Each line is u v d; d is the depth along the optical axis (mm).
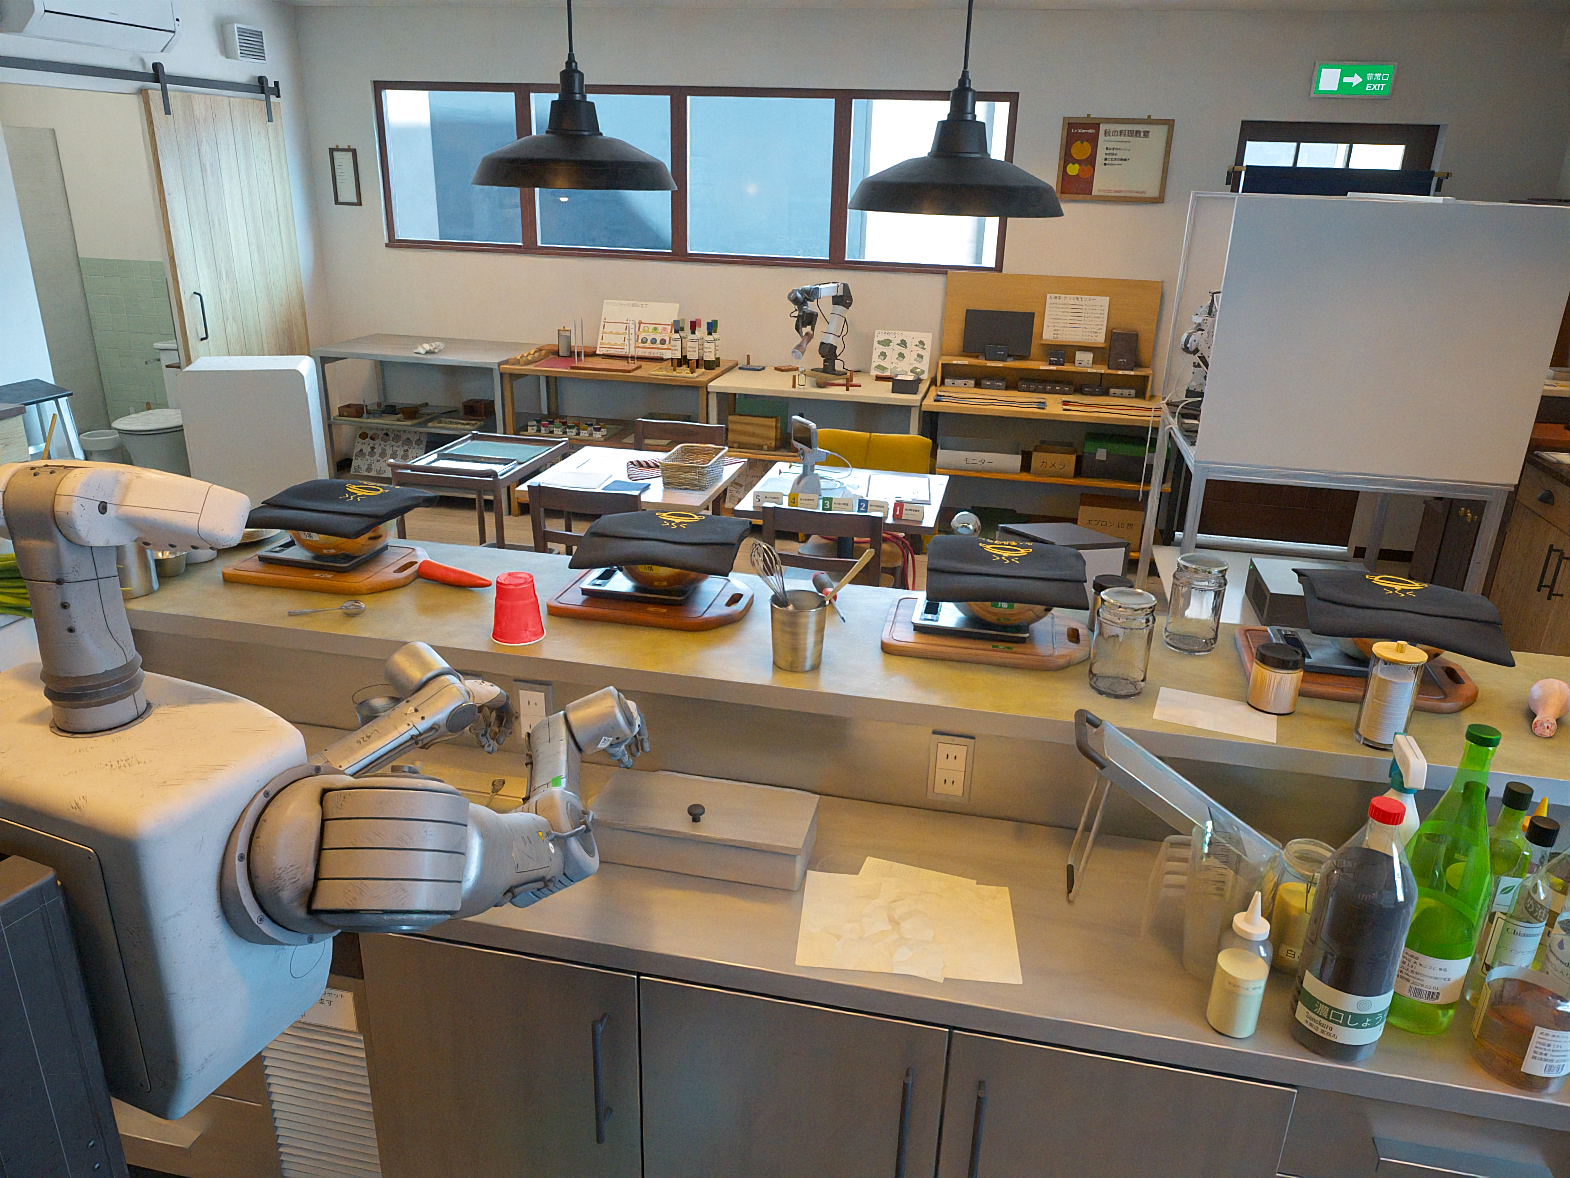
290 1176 1828
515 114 5849
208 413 4938
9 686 902
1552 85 4846
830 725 1822
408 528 5690
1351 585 1899
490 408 6170
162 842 742
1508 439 3570
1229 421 3725
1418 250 3439
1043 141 5341
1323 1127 1402
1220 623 2105
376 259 6256
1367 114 5027
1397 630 1715
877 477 4101
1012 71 5266
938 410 5244
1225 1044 1355
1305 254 3506
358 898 778
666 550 1965
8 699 880
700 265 5888
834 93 5489
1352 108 5031
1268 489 5810
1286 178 5115
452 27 5733
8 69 4299
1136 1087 1398
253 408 4978
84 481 775
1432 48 4891
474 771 1903
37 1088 746
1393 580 1929
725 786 1735
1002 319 5561
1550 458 3899
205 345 5413
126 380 6401
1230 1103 1377
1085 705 1762
